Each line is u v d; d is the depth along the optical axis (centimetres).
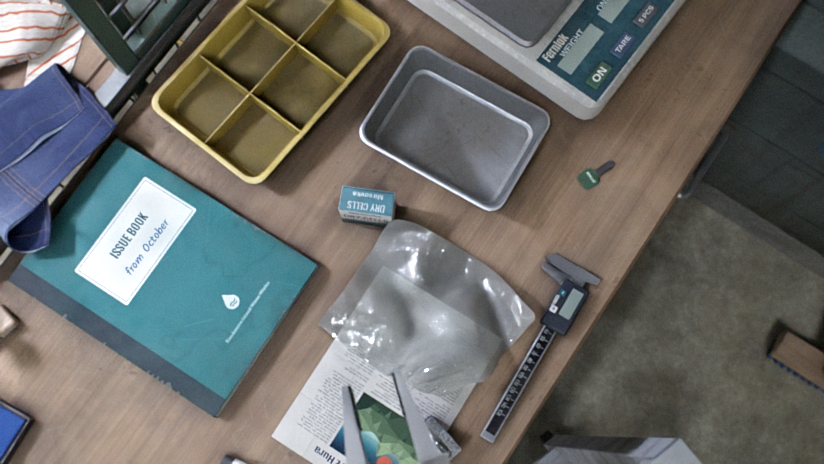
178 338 96.7
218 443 95.8
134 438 95.9
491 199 102.2
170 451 95.5
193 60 103.1
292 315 99.2
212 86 105.3
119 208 100.2
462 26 102.8
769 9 108.7
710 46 107.4
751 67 106.8
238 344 96.6
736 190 181.5
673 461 93.1
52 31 105.0
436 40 107.4
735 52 107.2
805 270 192.6
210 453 95.5
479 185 102.7
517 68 102.7
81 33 107.0
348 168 103.4
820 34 124.0
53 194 195.7
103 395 96.9
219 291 98.0
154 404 96.7
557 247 101.3
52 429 96.0
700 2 108.8
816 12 120.5
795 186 165.4
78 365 97.7
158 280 98.2
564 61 100.0
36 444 95.6
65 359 97.9
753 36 107.8
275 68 103.7
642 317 189.9
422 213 102.1
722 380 186.8
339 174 103.2
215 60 106.0
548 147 104.2
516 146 103.9
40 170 99.4
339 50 106.6
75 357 97.9
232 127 104.1
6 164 100.8
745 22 108.2
